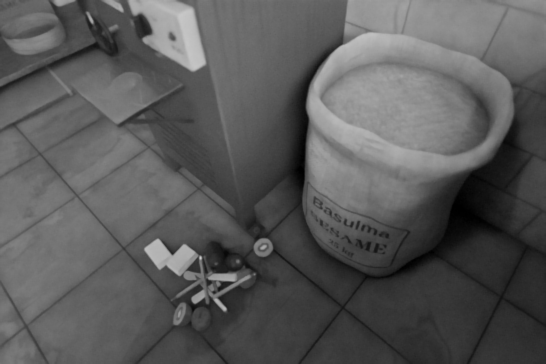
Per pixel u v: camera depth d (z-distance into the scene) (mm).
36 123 1415
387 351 837
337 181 720
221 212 1108
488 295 911
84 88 707
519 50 708
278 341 861
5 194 1187
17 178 1231
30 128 1397
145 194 1164
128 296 946
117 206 1137
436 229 744
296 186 1161
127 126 1381
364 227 766
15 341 885
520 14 670
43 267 1010
